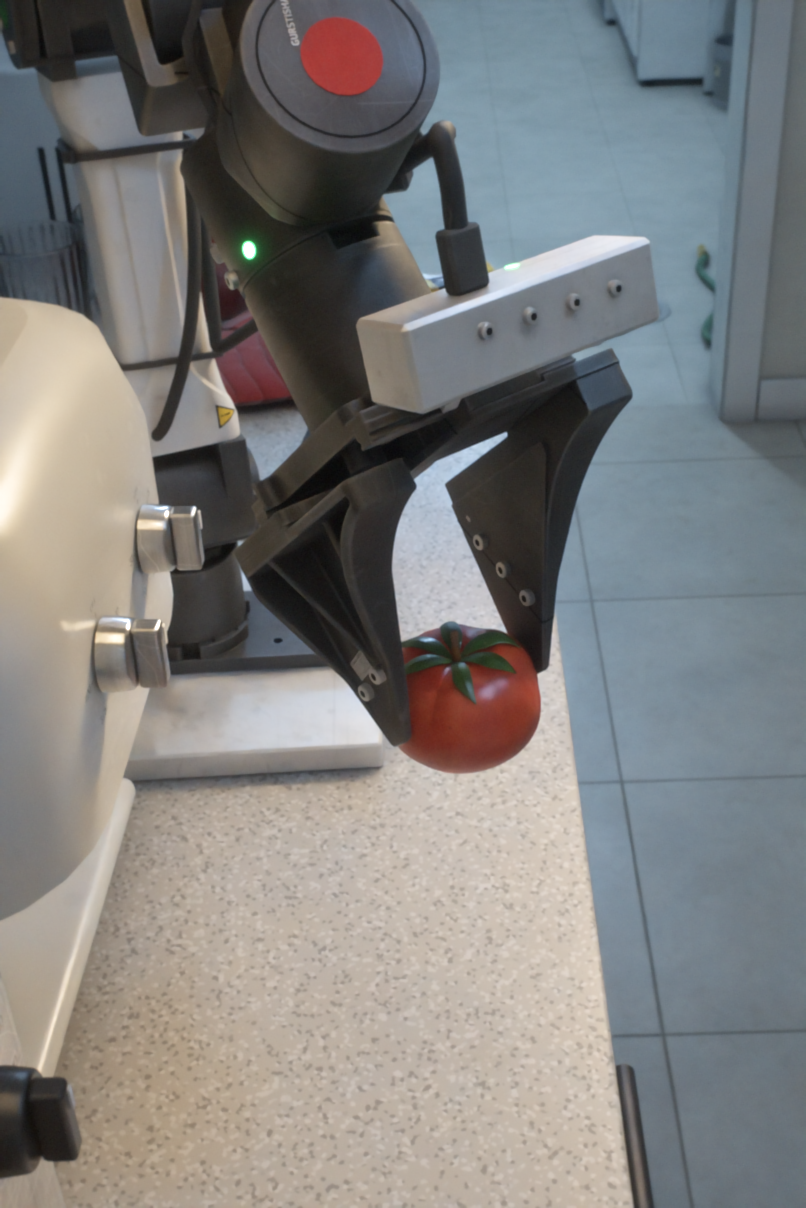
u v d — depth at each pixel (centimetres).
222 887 80.9
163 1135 68.7
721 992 191.0
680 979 192.9
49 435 57.8
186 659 92.5
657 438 303.7
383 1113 69.2
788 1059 182.4
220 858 82.7
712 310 350.3
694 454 298.1
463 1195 65.7
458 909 79.0
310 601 52.5
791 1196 167.8
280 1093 70.3
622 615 256.1
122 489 62.1
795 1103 177.4
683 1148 173.2
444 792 86.3
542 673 94.7
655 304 46.6
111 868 79.9
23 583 52.6
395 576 103.9
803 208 284.4
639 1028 187.0
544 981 75.0
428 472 114.9
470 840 83.1
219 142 47.9
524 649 56.5
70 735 55.6
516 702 54.3
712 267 369.7
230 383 122.8
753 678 241.2
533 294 43.9
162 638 58.3
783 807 217.3
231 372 123.7
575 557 270.7
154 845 83.7
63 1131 46.1
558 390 50.3
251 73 43.3
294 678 92.2
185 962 76.8
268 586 54.2
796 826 214.2
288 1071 71.2
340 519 49.3
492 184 420.3
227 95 45.9
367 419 47.0
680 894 204.6
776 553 269.3
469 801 85.6
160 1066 71.7
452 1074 70.7
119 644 57.5
